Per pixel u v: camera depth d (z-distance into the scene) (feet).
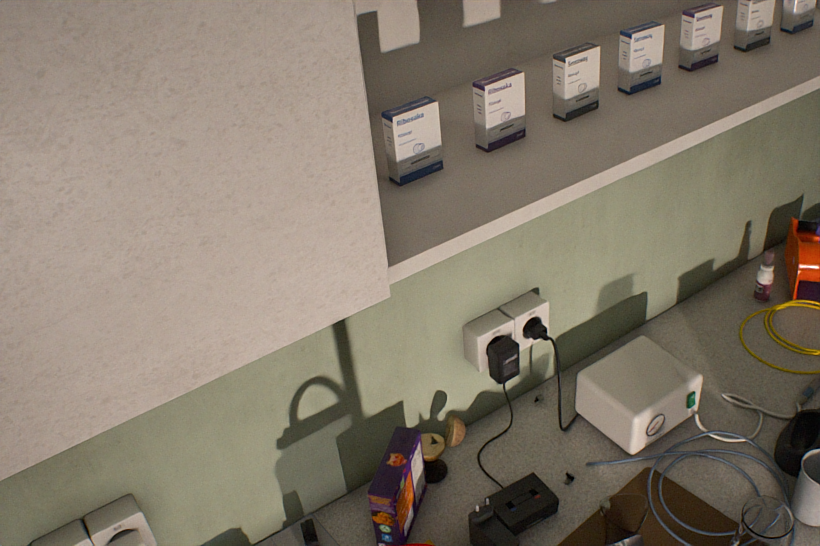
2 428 1.797
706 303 5.155
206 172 1.805
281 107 1.836
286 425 3.736
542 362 4.639
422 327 3.947
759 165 5.025
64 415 1.876
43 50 1.487
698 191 4.759
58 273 1.712
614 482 4.081
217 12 1.648
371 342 3.800
